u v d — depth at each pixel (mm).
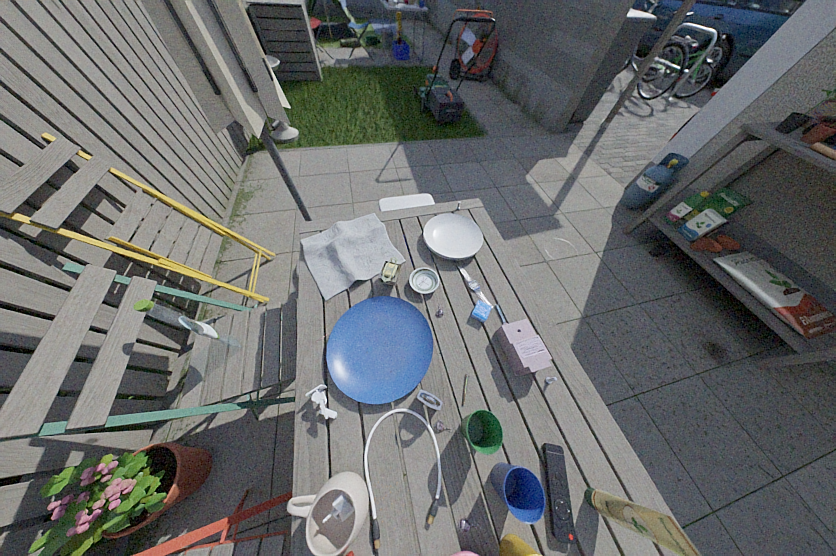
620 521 365
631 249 1860
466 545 390
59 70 883
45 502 668
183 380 1141
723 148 1341
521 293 682
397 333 586
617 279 1677
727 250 1607
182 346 1228
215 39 556
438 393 518
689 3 2203
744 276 1406
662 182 1882
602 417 512
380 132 2610
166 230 1035
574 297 1565
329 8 5907
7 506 607
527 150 2669
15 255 695
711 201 1628
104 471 686
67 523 626
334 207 1913
